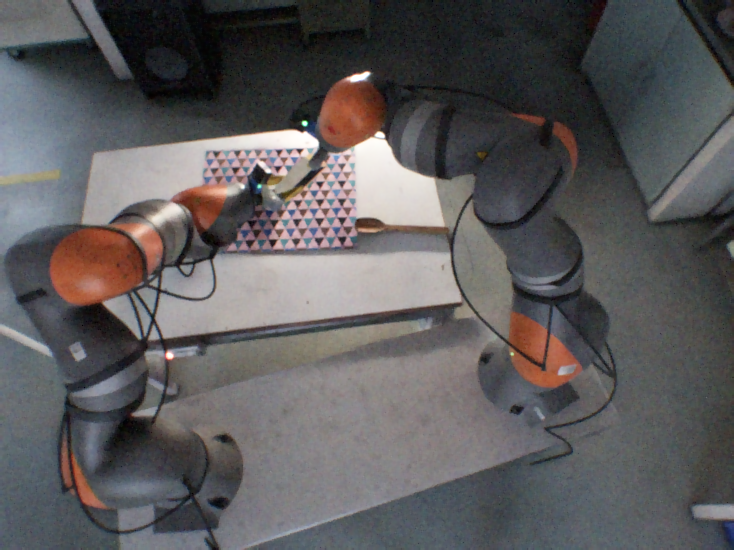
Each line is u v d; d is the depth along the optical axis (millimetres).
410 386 1374
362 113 940
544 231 797
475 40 3088
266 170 1200
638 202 2518
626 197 2533
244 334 1495
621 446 1979
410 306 1455
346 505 1238
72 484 890
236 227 1275
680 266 2348
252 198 1171
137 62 2584
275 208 1284
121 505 893
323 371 1396
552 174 758
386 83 1001
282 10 3243
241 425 1330
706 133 1980
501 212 762
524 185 741
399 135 884
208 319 1443
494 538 1836
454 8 3233
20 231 2480
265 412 1345
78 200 2563
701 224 2454
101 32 2652
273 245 1550
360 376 1388
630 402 2059
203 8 2746
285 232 1571
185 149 1737
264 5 2780
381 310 1450
